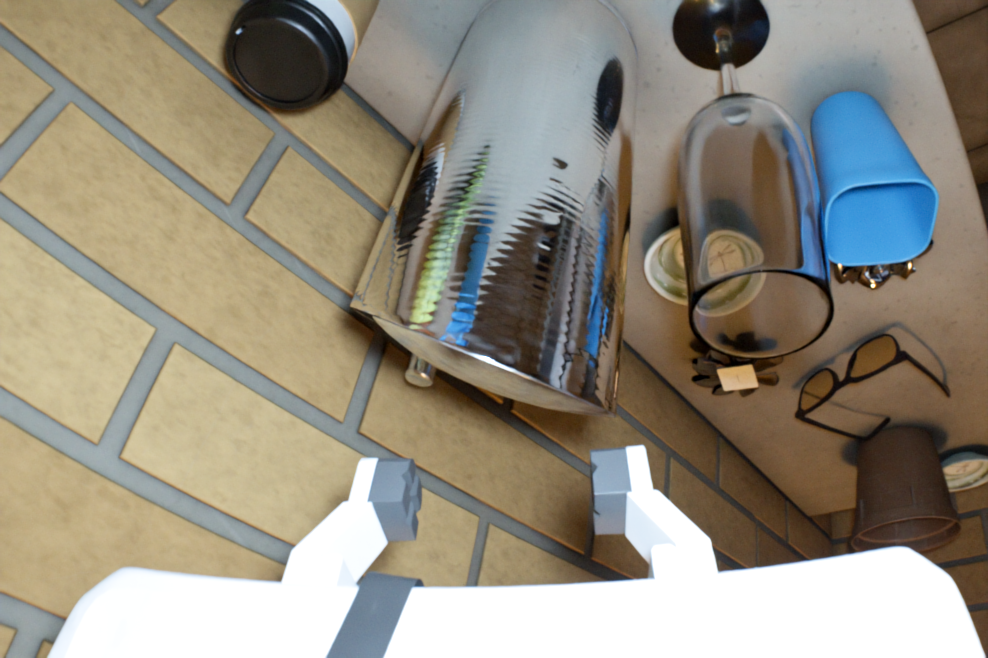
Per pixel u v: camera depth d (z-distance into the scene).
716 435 0.713
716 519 0.651
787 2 0.323
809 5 0.321
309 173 0.380
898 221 0.341
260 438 0.302
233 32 0.276
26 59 0.255
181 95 0.322
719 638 0.107
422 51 0.394
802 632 0.105
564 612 0.116
